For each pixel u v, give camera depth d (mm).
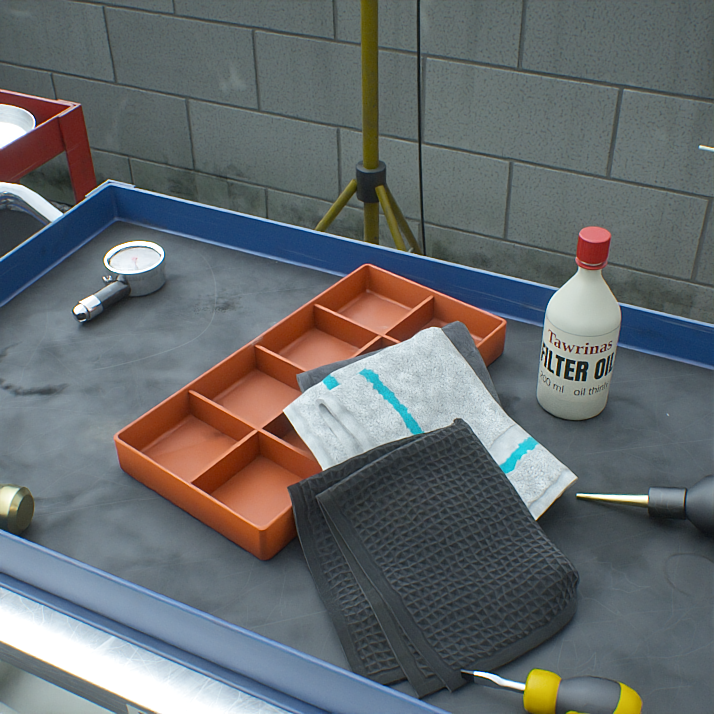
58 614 653
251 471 734
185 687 608
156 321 895
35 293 934
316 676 569
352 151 2249
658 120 1901
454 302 854
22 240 2614
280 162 2357
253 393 804
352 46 2104
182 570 668
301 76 2199
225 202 2503
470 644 606
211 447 755
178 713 594
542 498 681
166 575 664
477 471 679
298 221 2433
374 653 608
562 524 694
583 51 1891
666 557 668
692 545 676
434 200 2225
